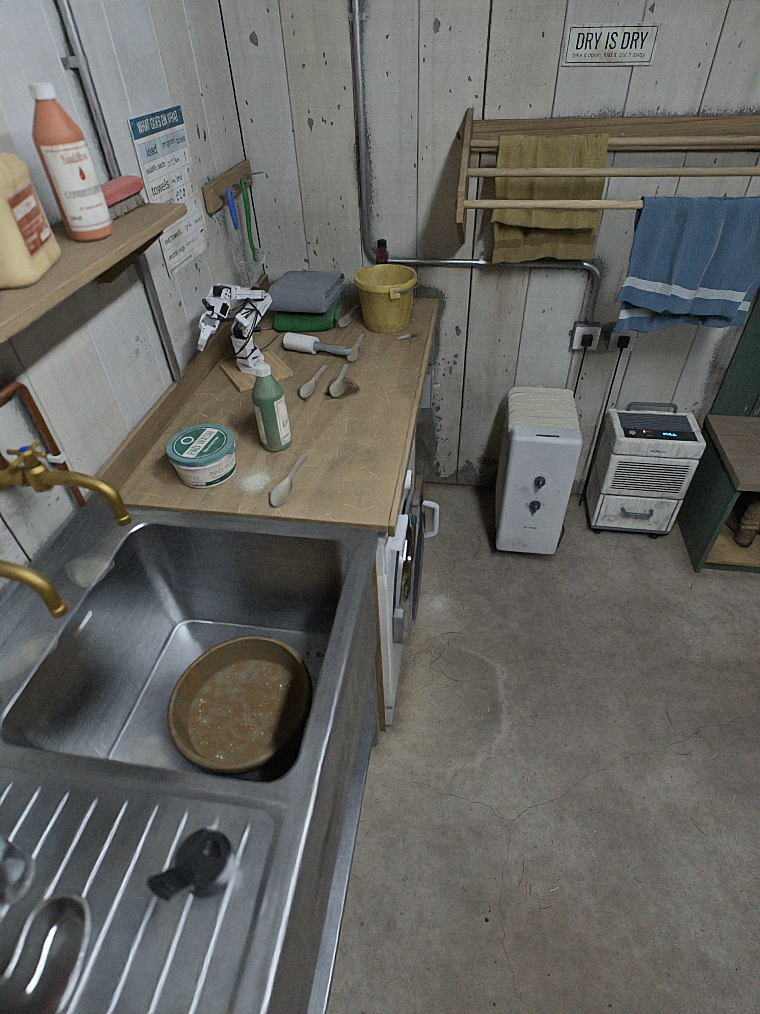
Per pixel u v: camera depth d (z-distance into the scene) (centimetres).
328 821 92.1
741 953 134.2
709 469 215.5
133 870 72.9
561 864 149.2
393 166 181.6
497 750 172.3
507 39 156.6
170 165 141.6
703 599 211.8
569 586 218.7
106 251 91.6
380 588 133.5
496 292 202.9
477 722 179.2
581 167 161.2
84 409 118.0
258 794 78.7
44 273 83.4
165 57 137.1
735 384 209.7
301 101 173.8
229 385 162.9
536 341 212.6
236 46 167.2
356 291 210.7
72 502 116.6
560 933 138.3
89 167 90.2
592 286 196.4
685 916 139.9
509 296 203.1
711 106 159.3
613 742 172.9
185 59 146.1
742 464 196.4
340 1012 128.9
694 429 207.9
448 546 236.9
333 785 94.0
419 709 183.1
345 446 138.6
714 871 146.8
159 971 65.1
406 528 138.4
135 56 125.6
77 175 89.1
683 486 214.3
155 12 131.7
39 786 81.2
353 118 174.6
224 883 70.3
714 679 187.3
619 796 161.3
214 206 163.5
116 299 125.7
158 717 122.4
